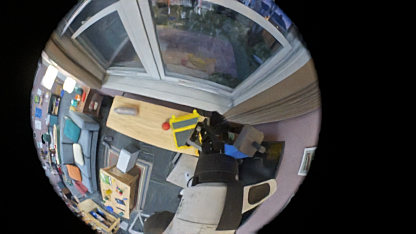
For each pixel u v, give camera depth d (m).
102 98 1.435
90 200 0.776
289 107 0.136
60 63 0.159
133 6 0.137
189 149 0.702
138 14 0.176
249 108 0.297
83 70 0.394
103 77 0.706
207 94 0.639
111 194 0.760
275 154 0.303
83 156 0.926
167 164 1.331
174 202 1.123
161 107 0.789
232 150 0.099
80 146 0.918
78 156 0.813
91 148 1.110
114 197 0.748
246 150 0.083
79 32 0.153
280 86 0.130
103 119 1.525
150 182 1.244
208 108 0.615
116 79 0.695
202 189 0.070
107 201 0.693
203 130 0.192
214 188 0.065
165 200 1.138
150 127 0.751
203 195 0.063
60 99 1.789
